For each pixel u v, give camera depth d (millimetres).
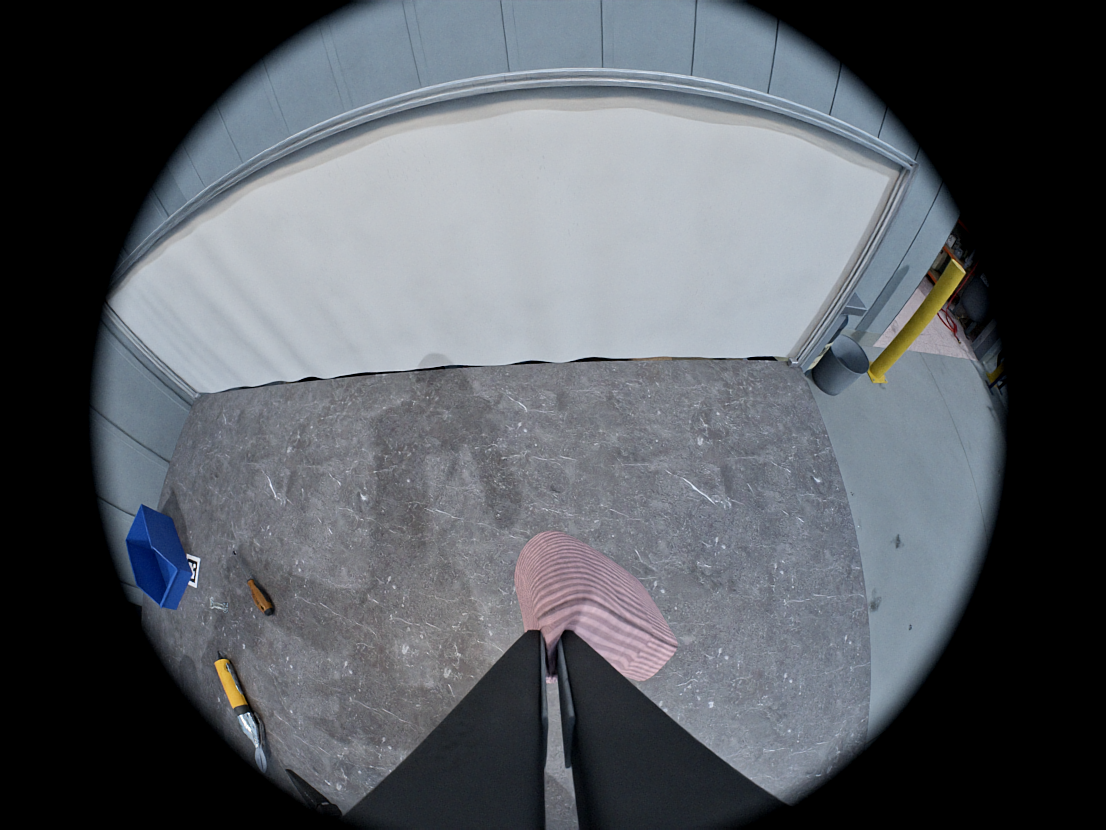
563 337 680
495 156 371
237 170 282
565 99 304
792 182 356
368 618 498
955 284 870
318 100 705
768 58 575
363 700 419
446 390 732
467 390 728
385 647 473
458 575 538
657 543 544
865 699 322
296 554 557
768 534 528
